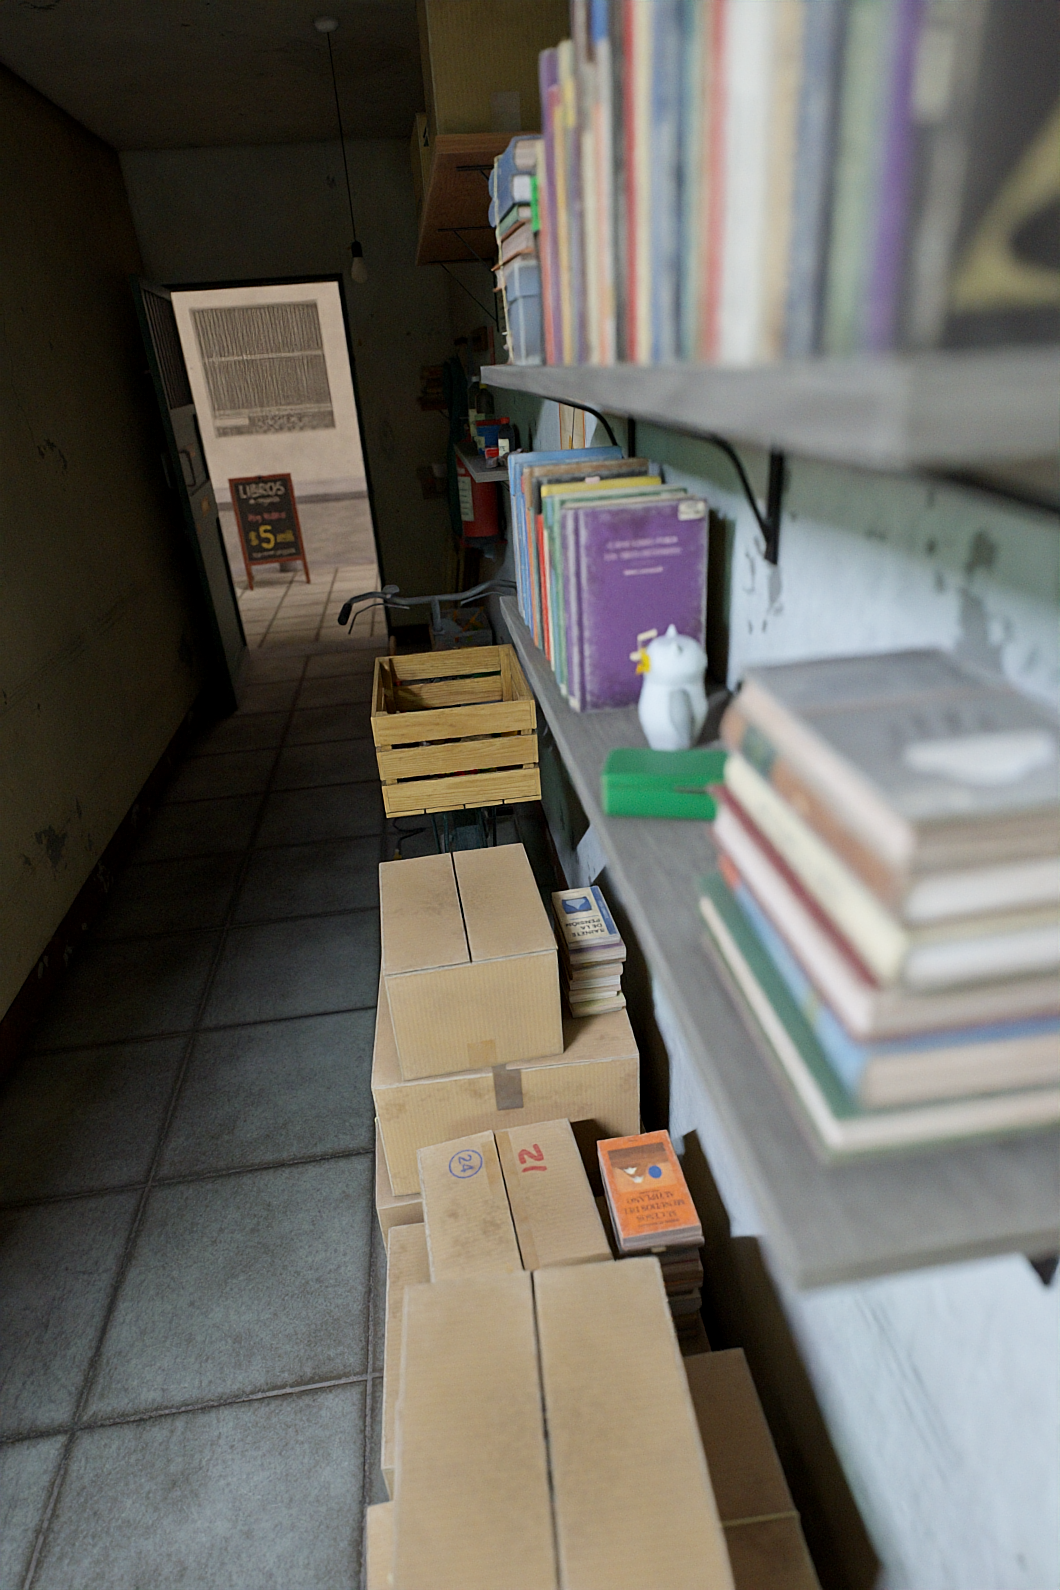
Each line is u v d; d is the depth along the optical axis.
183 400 4.898
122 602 3.934
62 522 3.373
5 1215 2.076
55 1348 1.779
